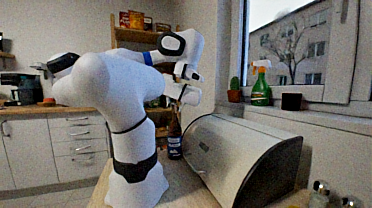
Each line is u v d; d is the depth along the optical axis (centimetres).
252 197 27.4
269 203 30.8
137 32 129.8
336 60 35.0
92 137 112.0
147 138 29.2
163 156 55.4
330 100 36.9
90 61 18.3
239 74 77.6
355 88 32.6
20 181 95.9
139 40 151.7
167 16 169.0
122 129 25.8
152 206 30.4
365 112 30.8
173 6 169.8
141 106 26.1
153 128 31.6
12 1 111.9
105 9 142.9
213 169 35.3
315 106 42.3
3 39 114.0
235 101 70.7
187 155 51.9
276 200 31.9
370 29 28.7
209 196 34.0
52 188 110.6
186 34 42.6
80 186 119.2
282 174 31.0
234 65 78.1
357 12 29.7
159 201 32.4
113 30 119.4
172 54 43.5
